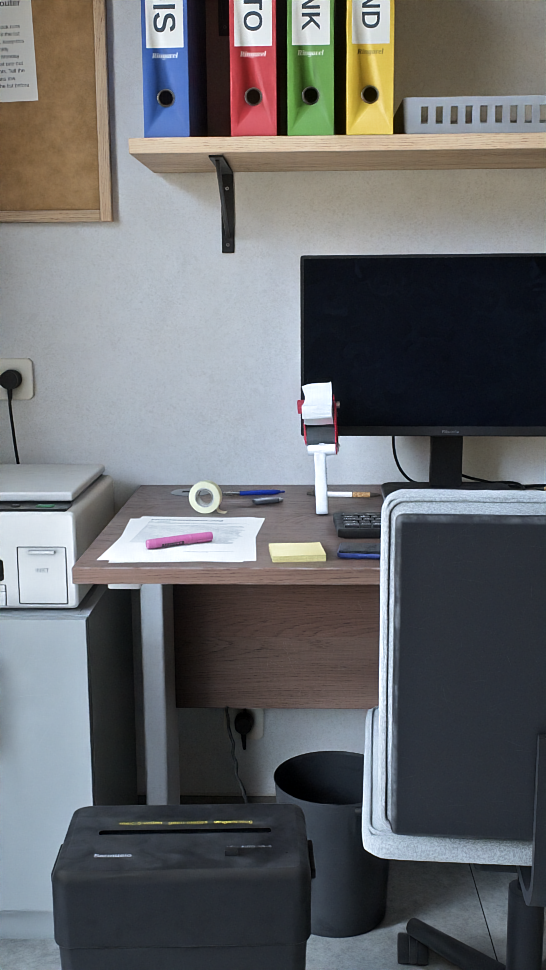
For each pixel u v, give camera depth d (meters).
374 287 1.900
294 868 1.360
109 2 2.003
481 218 2.047
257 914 1.357
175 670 2.040
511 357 1.906
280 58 2.009
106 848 1.411
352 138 1.742
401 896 2.015
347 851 1.844
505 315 1.893
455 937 1.886
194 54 1.821
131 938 1.360
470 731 1.232
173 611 2.021
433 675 1.219
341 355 1.926
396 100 2.015
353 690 2.035
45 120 2.031
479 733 1.232
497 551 1.173
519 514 1.183
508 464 2.129
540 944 1.543
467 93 2.008
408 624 1.206
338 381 1.935
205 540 1.630
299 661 2.028
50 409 2.142
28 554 1.759
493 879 2.070
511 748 1.232
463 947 1.685
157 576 1.501
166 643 1.919
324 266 1.900
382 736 1.279
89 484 1.939
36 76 2.017
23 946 1.870
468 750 1.239
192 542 1.623
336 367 1.931
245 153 1.768
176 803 2.065
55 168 2.046
